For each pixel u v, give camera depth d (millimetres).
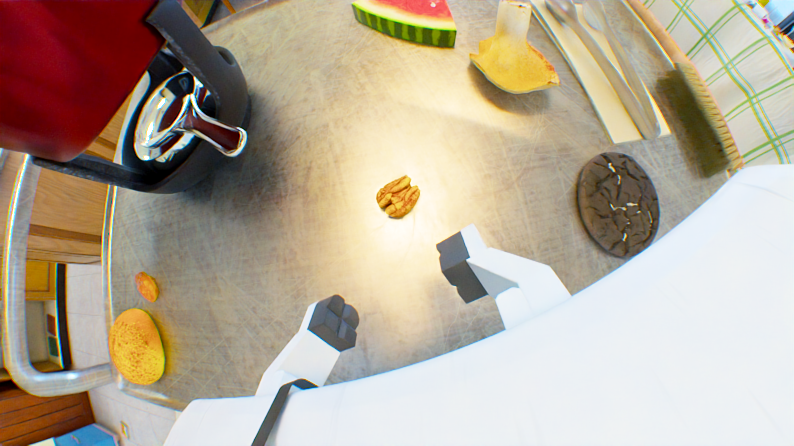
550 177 171
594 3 190
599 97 181
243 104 177
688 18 157
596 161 160
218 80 137
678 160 167
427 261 163
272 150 190
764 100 102
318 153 186
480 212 168
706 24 138
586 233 159
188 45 103
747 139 134
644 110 171
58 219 539
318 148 187
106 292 164
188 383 146
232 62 165
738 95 133
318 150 187
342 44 214
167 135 144
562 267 155
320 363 80
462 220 168
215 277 168
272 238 173
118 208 192
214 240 175
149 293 157
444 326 152
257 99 205
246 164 189
